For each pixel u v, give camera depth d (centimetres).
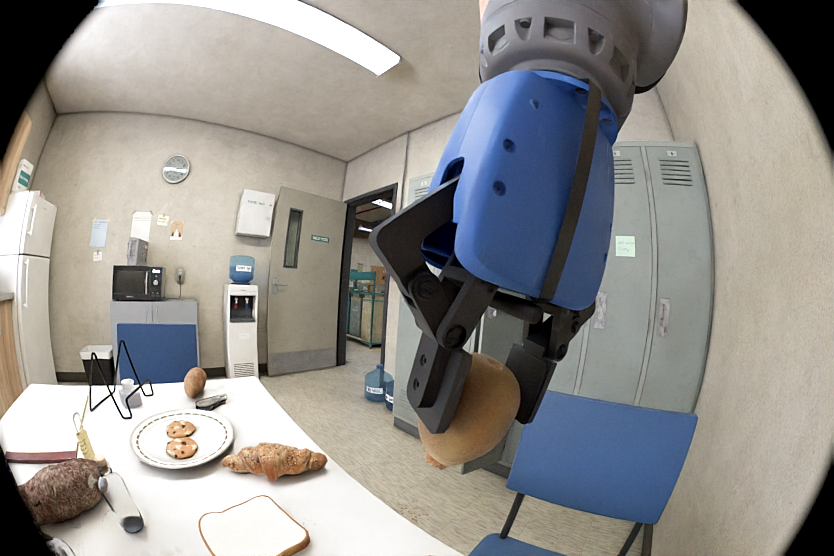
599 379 100.5
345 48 118.3
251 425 43.6
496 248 9.2
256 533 18.7
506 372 13.0
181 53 76.8
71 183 74.0
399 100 190.9
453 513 103.1
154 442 26.6
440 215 9.6
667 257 79.8
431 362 10.9
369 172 287.4
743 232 36.8
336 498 29.5
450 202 9.7
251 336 225.9
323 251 297.1
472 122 9.5
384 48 124.8
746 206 32.2
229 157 210.0
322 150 284.7
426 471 137.8
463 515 101.5
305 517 24.7
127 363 60.4
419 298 9.8
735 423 32.2
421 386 11.3
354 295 484.4
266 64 125.2
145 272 139.7
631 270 91.6
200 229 203.1
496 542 45.8
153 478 19.8
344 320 335.3
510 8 7.5
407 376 179.7
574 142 9.2
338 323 328.9
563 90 8.5
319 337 304.0
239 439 37.8
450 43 119.6
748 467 18.5
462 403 12.0
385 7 88.7
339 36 106.1
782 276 18.5
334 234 305.6
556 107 8.5
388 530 24.9
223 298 230.8
